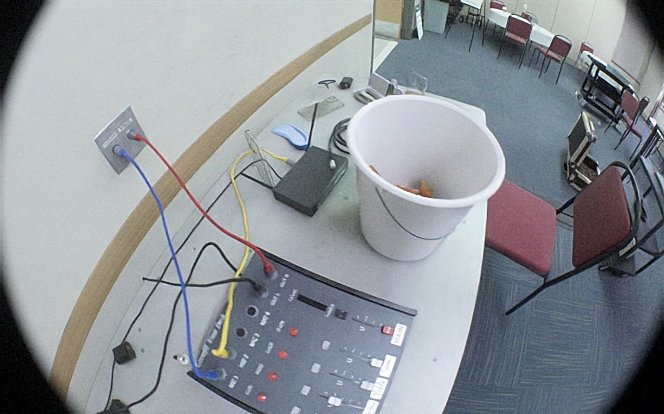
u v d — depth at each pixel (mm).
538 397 688
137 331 402
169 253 545
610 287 968
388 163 600
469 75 2752
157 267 517
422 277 510
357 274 522
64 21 157
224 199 654
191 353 262
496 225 877
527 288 1120
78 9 173
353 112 889
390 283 506
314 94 979
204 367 321
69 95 245
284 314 407
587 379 626
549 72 3359
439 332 430
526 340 929
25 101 143
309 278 453
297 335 387
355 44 1516
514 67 3179
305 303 423
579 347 794
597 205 615
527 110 2304
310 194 606
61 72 206
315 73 1172
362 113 443
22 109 141
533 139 1964
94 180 359
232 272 522
